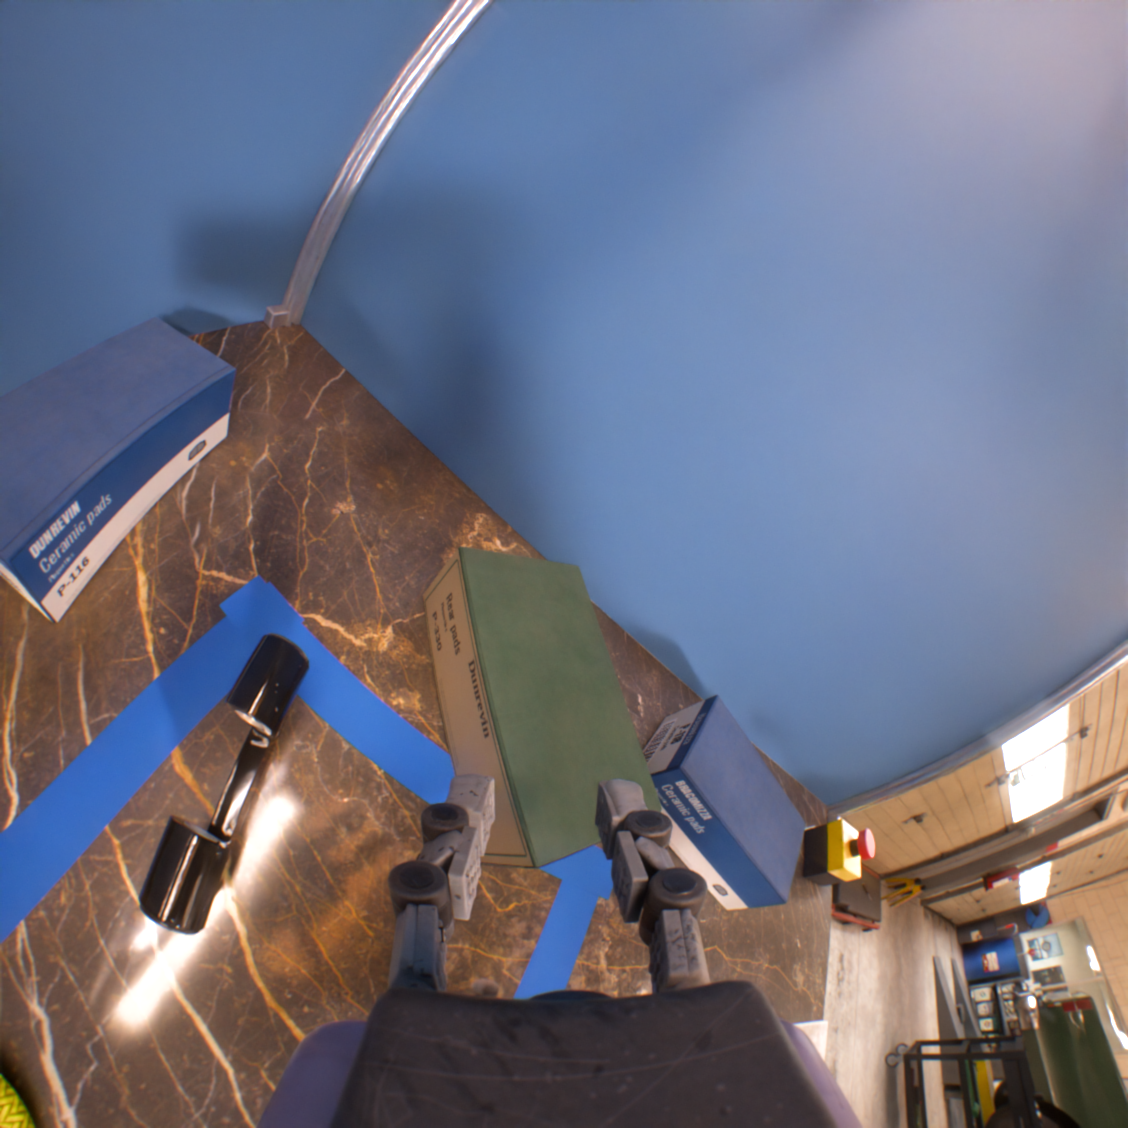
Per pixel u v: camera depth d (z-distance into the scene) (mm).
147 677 113
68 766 62
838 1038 731
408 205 231
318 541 227
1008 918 2179
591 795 183
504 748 171
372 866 141
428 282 265
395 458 313
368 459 292
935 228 134
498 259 244
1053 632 214
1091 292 89
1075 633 201
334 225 245
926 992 1269
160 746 102
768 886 214
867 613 290
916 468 222
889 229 150
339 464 270
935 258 146
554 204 212
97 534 103
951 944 2130
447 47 137
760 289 206
